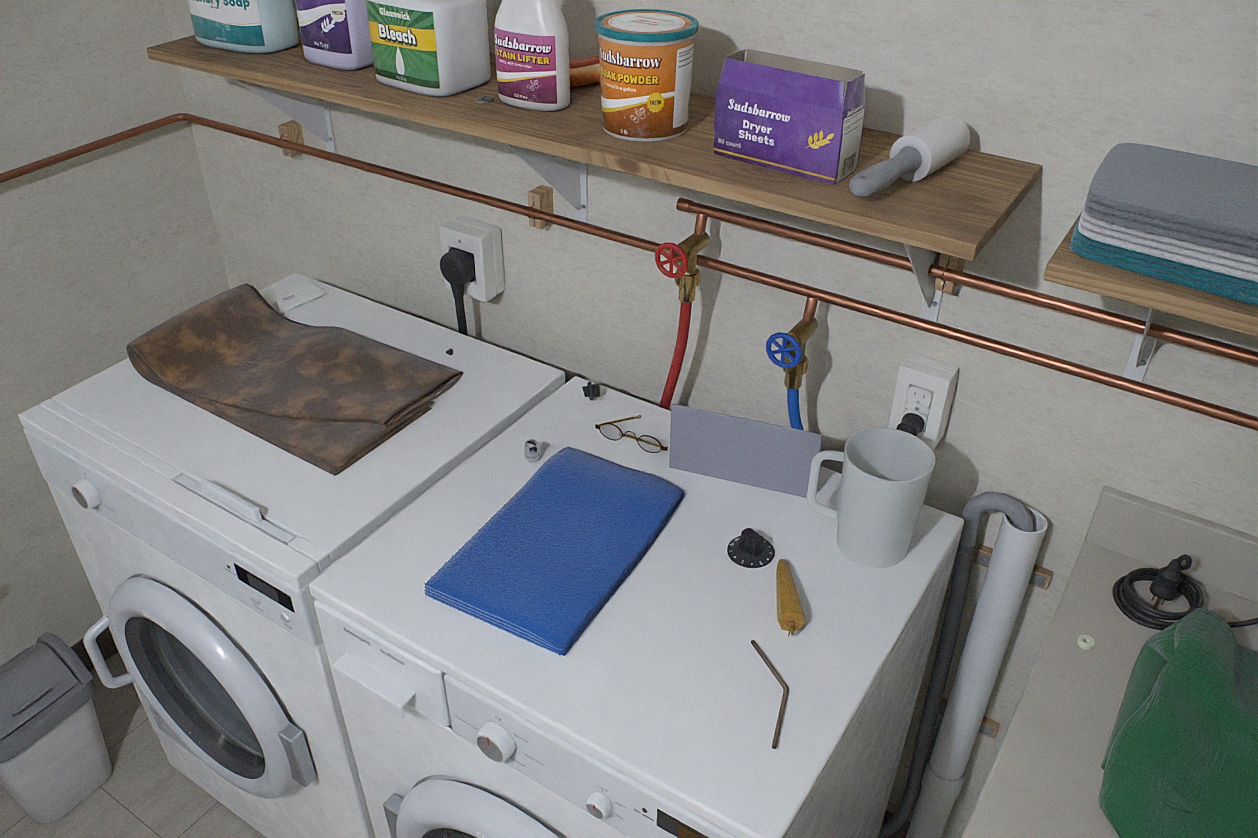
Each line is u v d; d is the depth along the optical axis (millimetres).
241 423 1543
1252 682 1113
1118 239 943
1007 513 1380
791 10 1261
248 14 1520
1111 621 1253
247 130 1920
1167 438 1259
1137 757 1033
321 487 1420
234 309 1722
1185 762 1031
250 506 1351
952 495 1486
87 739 1979
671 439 1430
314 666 1384
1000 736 1667
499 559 1272
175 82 2030
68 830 1977
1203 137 1071
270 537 1333
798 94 1094
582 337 1756
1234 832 997
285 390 1592
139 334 2152
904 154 1103
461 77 1372
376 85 1420
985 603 1461
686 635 1196
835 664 1159
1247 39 1003
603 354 1747
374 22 1365
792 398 1441
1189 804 1019
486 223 1749
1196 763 1034
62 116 1853
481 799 1248
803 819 1049
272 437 1514
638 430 1536
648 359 1694
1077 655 1207
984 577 1527
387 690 1241
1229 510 1258
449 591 1225
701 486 1426
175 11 1940
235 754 1734
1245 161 1059
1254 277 887
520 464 1466
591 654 1171
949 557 1358
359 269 2012
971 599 1561
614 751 1061
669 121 1221
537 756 1142
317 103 1813
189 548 1419
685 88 1215
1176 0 1022
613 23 1191
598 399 1605
